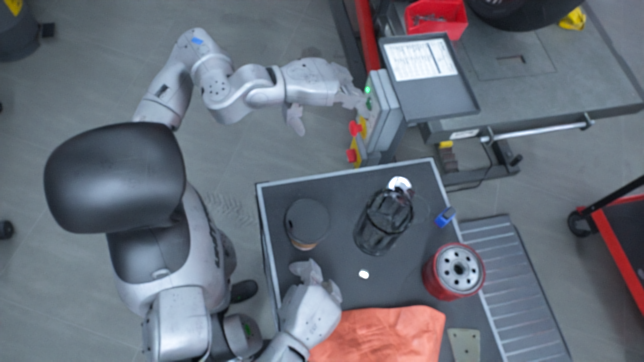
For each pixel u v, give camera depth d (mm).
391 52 979
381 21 1470
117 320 1560
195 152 1891
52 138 1848
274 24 2269
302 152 1947
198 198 657
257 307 1631
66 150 406
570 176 2044
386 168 962
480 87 1320
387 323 785
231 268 1180
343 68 703
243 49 2173
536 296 1718
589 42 1459
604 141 2158
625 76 1406
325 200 912
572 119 1359
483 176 1952
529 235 1885
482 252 1779
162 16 2212
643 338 1736
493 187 1973
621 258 1626
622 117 2240
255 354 1516
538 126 1350
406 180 916
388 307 828
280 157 1924
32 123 1869
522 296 1714
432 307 837
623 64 1432
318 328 640
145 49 2108
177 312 537
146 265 544
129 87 2002
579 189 2017
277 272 835
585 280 1820
